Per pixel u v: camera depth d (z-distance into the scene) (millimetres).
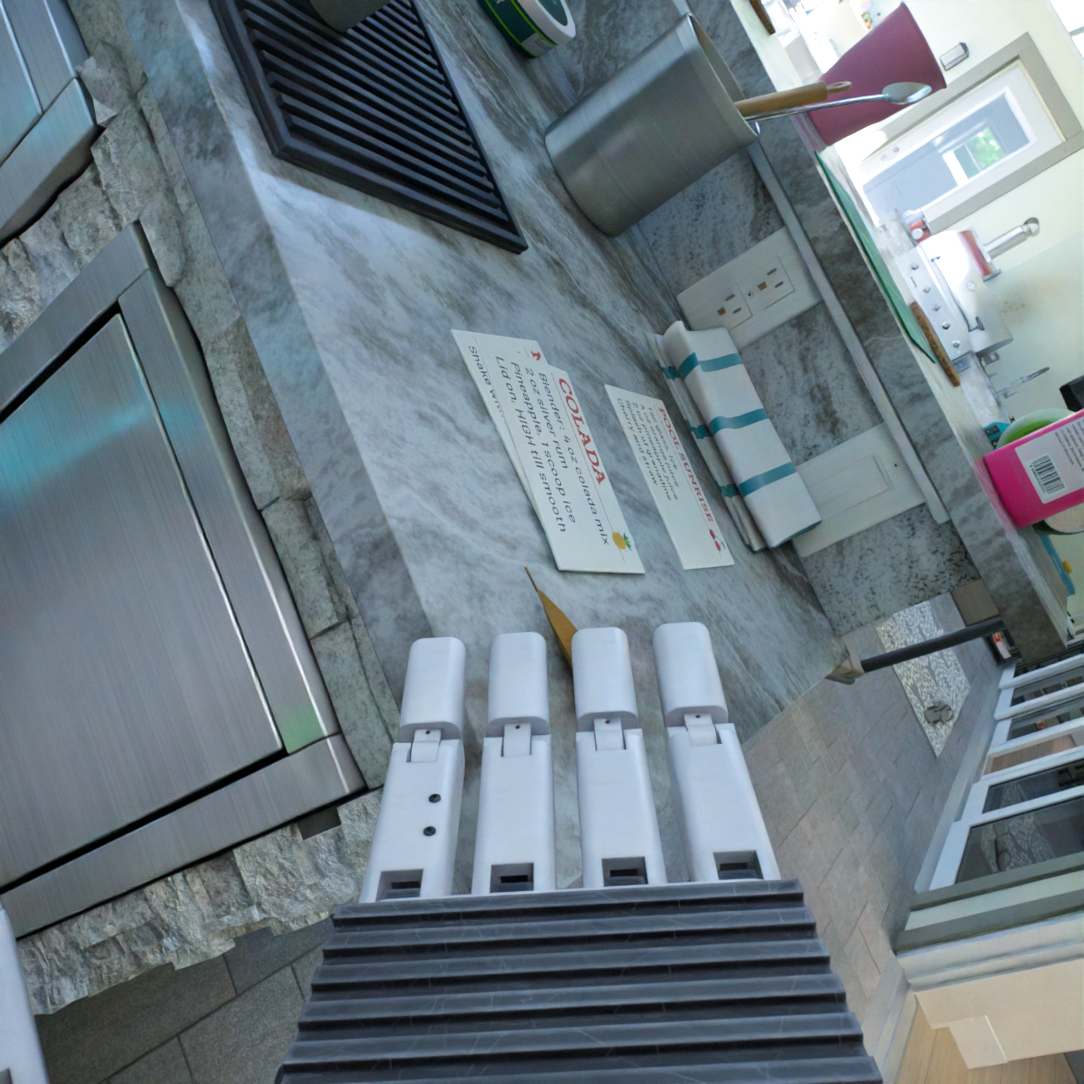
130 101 442
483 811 182
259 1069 1195
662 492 581
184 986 1163
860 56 912
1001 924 2983
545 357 530
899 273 1050
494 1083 111
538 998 124
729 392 726
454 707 211
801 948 130
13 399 496
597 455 520
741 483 663
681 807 182
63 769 496
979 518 700
